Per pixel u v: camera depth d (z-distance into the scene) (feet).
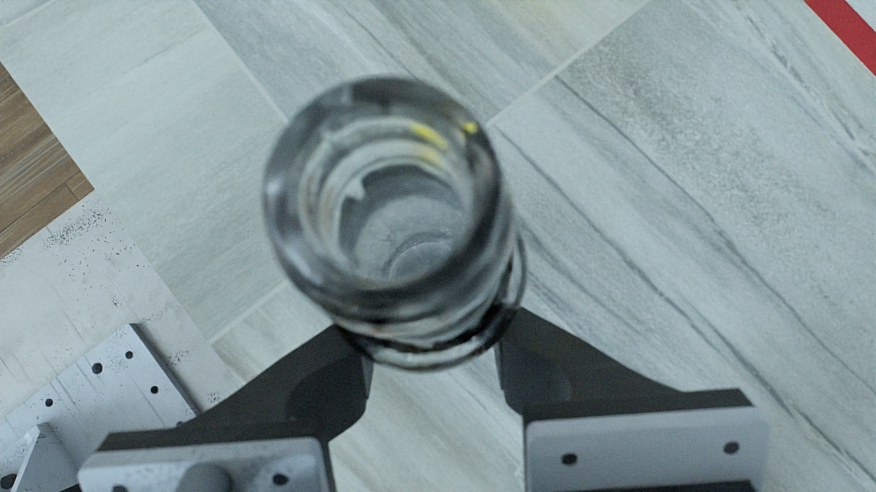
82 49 0.893
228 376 1.577
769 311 0.837
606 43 0.888
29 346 1.590
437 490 0.810
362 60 0.888
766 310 0.837
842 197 0.856
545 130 0.872
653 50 0.886
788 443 0.814
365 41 0.891
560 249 0.850
